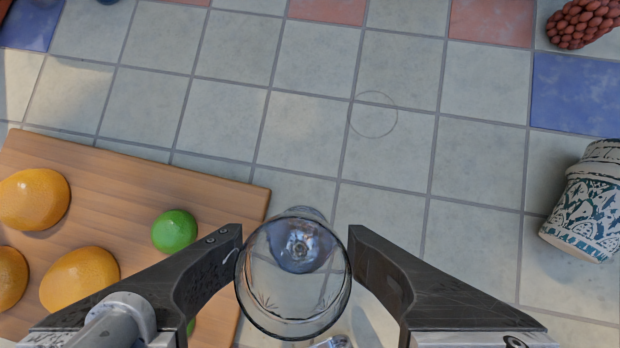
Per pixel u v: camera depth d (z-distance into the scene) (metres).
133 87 0.298
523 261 0.249
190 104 0.291
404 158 0.270
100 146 0.289
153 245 0.251
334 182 0.270
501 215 0.257
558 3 0.287
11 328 0.246
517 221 0.255
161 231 0.230
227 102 0.289
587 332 0.237
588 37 0.252
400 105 0.278
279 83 0.290
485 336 0.064
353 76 0.287
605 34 0.279
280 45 0.297
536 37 0.282
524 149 0.266
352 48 0.291
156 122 0.290
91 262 0.232
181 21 0.308
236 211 0.252
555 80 0.274
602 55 0.275
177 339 0.065
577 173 0.228
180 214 0.243
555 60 0.277
